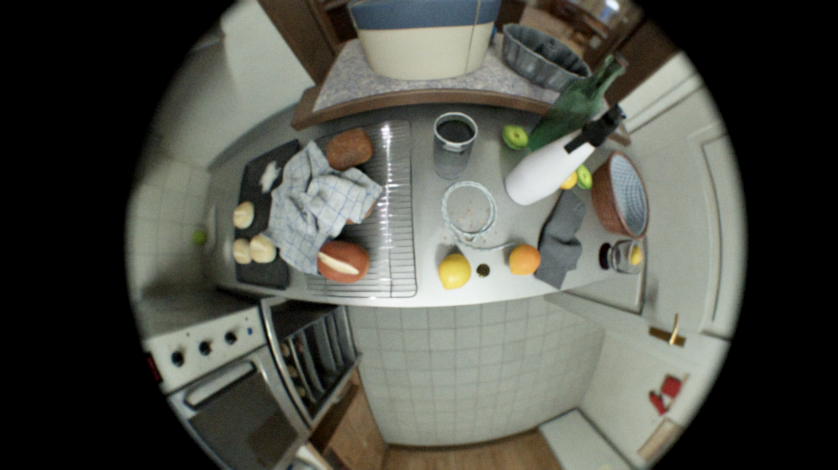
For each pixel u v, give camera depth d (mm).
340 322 1018
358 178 274
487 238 340
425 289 335
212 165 322
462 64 240
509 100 286
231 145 307
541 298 1192
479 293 335
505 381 1155
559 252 321
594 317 634
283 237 304
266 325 394
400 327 1181
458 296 334
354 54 283
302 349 628
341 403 778
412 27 138
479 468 700
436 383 1157
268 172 343
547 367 1159
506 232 340
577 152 154
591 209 344
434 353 1171
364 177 279
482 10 109
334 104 273
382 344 1173
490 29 168
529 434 1028
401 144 331
